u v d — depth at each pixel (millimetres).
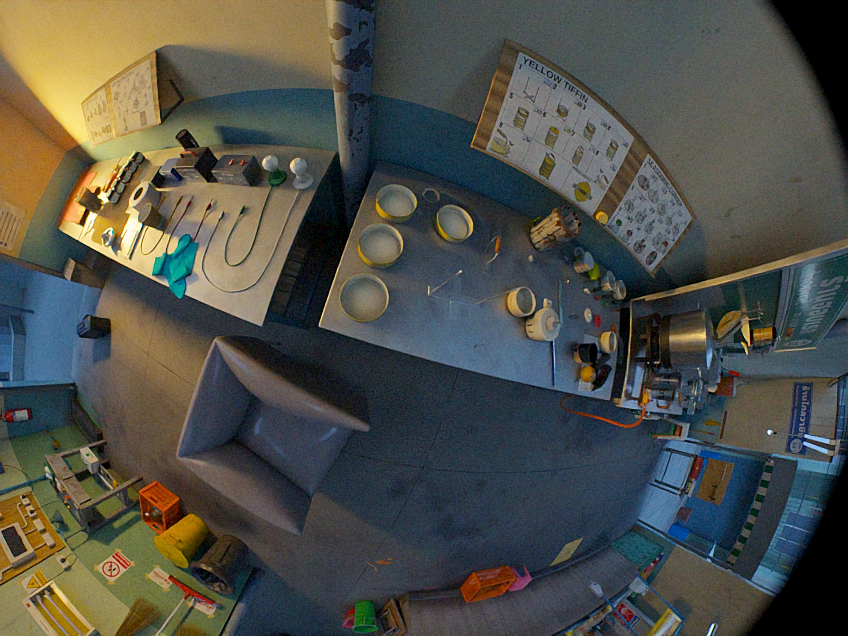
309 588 1042
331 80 494
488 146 430
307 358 1469
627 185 292
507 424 1367
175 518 1084
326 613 929
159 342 1477
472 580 960
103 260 1492
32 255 674
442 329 703
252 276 734
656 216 275
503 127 378
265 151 833
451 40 274
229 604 550
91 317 1231
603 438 1259
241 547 1081
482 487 1274
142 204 723
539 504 1184
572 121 277
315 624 855
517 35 185
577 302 716
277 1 213
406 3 205
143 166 872
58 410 1000
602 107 202
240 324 1506
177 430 1351
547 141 350
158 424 1350
